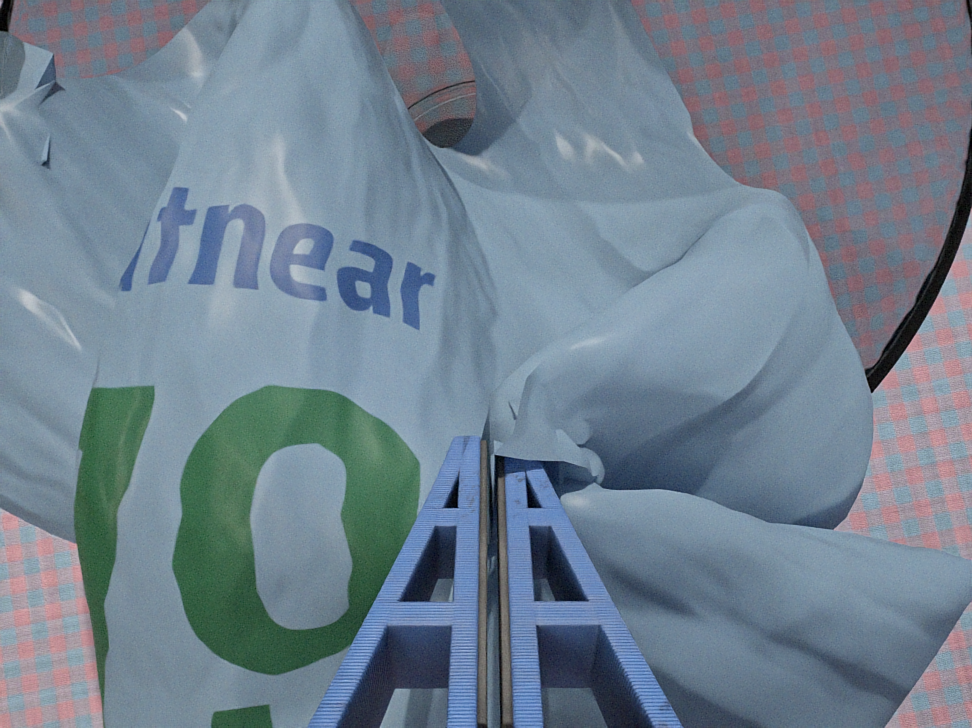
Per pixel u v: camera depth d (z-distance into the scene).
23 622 0.267
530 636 0.077
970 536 0.261
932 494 0.263
